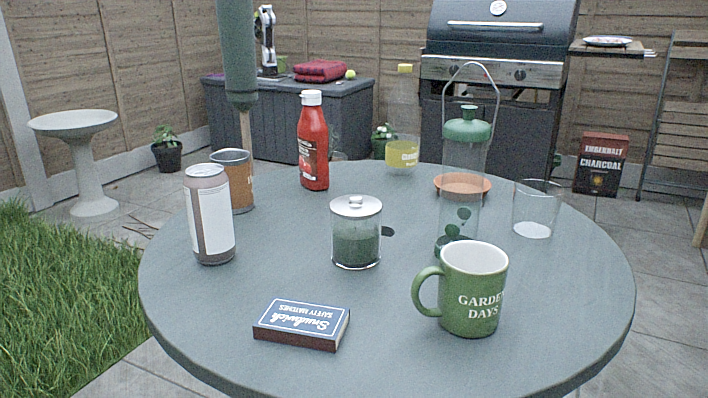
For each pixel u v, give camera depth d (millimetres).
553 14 2104
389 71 3416
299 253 782
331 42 3543
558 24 2087
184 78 3468
